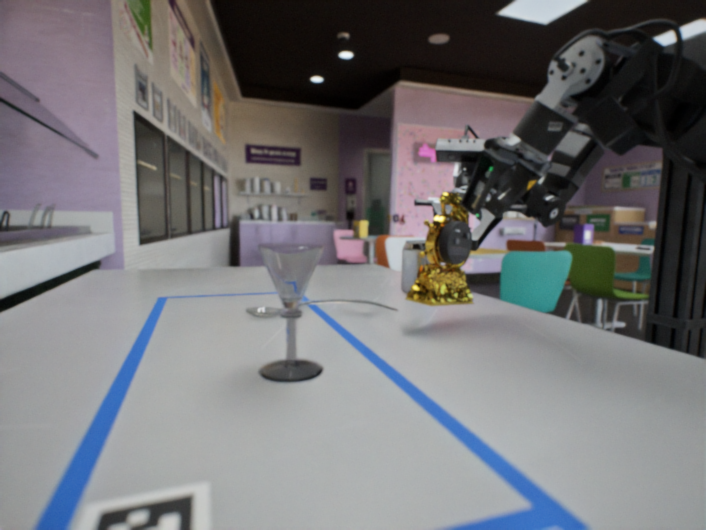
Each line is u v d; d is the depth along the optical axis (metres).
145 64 2.457
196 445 0.290
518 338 0.567
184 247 3.412
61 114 1.953
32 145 1.930
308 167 6.974
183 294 0.850
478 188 0.544
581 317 4.208
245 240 6.236
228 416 0.333
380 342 0.539
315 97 6.703
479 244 0.649
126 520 0.218
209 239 4.593
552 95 0.482
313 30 4.424
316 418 0.332
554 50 4.856
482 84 5.868
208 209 4.785
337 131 7.068
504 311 0.735
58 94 1.941
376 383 0.404
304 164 6.947
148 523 0.216
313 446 0.291
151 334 0.559
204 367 0.440
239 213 6.692
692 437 0.312
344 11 4.010
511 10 3.943
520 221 6.574
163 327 0.596
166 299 0.795
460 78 5.744
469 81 5.795
